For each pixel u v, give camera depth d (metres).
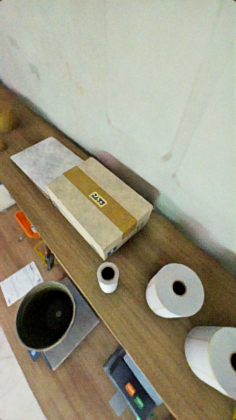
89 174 0.481
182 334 0.357
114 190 0.451
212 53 0.233
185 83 0.278
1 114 0.675
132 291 0.400
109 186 0.458
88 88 0.461
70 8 0.360
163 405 0.737
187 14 0.229
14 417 1.254
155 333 0.357
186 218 0.463
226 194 0.335
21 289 0.970
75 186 0.456
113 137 0.501
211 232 0.423
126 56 0.328
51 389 0.754
